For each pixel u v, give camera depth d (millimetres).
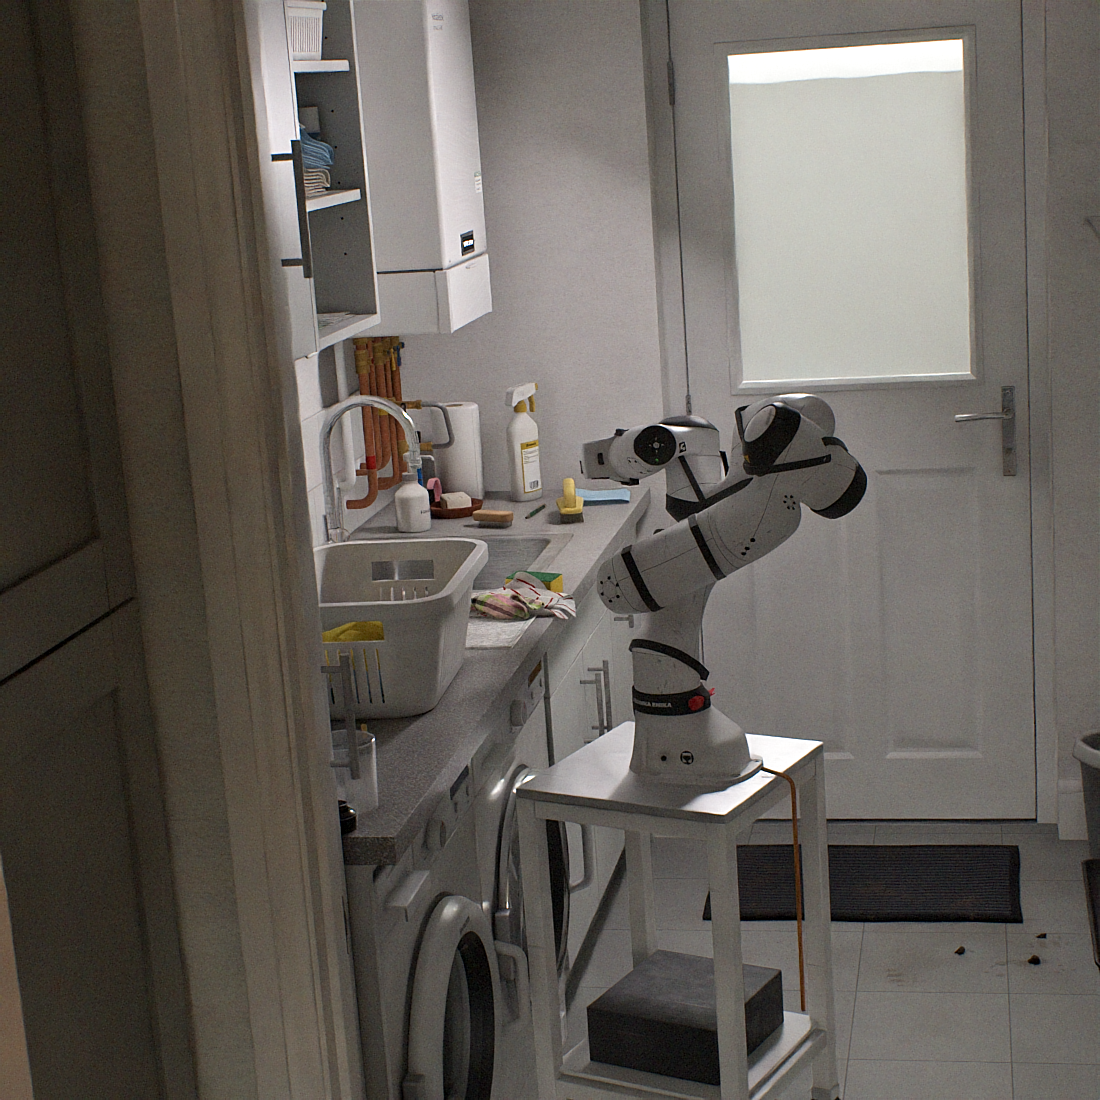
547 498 4984
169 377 2037
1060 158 4720
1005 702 5134
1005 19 4768
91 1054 1947
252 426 2025
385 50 4384
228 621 2069
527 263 4993
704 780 3432
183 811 2142
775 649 5210
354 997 2838
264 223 2013
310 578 2121
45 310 1888
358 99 3773
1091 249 4753
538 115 4907
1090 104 4682
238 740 2096
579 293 4987
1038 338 4918
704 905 4820
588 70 4862
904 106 4861
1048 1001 4217
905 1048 4059
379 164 4442
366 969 2845
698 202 4987
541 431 5082
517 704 3709
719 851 3310
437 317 4499
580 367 5028
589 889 4369
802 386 5038
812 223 4960
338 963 2183
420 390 5112
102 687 1972
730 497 3308
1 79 1813
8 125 1824
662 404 5014
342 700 3313
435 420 4964
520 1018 3397
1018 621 5082
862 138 4894
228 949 2170
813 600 5164
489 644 3703
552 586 4008
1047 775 5157
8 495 1808
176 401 2041
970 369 4969
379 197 4459
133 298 2025
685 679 3464
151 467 2062
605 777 3503
